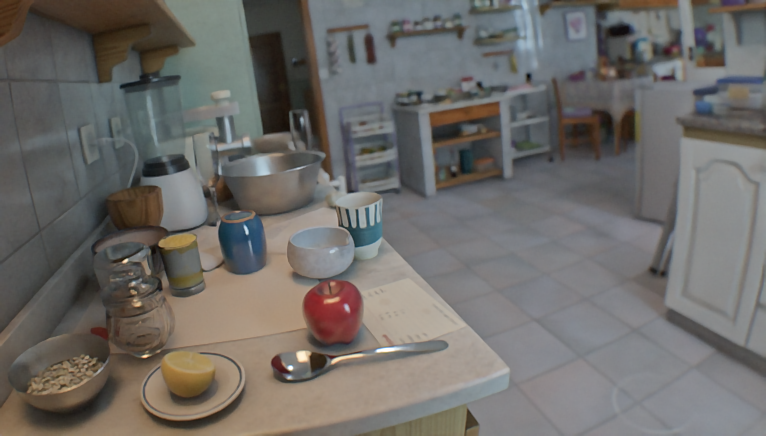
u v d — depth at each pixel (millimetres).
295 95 8752
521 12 3977
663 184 1944
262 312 563
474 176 3552
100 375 385
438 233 2742
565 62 4070
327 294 456
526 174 3557
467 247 2435
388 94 3988
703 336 1035
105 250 590
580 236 2166
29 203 616
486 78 4031
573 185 3001
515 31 3898
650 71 3474
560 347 1344
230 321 551
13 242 545
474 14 3945
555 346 1360
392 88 3984
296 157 1177
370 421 344
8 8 477
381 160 3724
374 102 3920
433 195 3510
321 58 3913
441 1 3917
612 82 3339
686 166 1120
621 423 894
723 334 921
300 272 620
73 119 867
